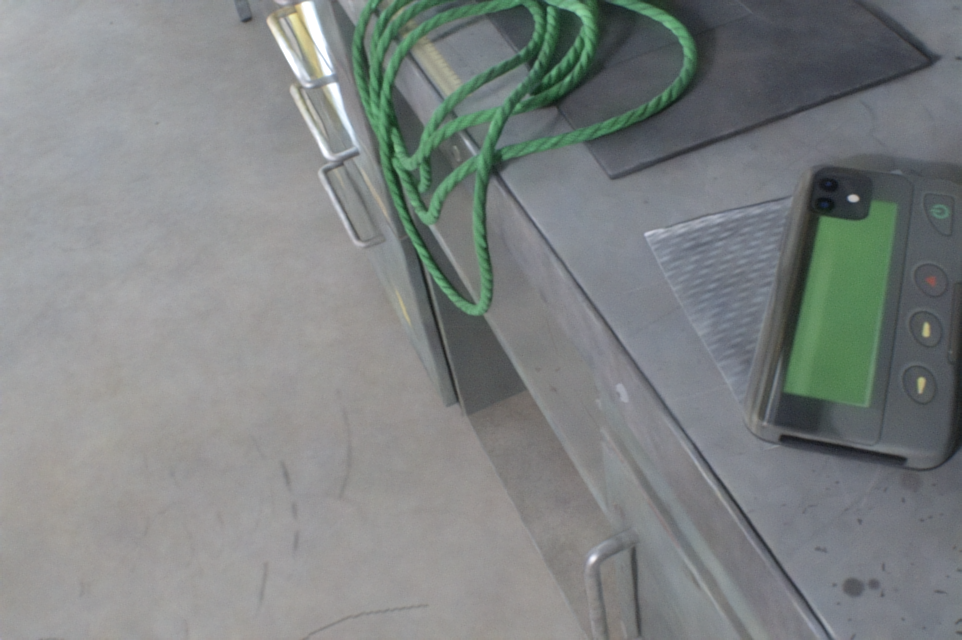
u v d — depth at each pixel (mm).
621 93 554
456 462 1540
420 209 620
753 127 524
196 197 2068
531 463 1394
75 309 1898
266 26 2484
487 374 1426
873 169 493
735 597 520
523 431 1431
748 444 399
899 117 516
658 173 514
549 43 585
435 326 1360
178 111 2292
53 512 1585
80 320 1875
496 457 1409
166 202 2073
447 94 584
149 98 2349
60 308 1906
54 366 1805
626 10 604
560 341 1009
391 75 618
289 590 1433
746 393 402
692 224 485
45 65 2542
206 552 1496
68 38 2617
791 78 542
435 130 575
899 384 392
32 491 1619
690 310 449
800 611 350
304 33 1315
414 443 1576
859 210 460
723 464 395
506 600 1375
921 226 446
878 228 449
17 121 2382
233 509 1541
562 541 1306
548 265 492
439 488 1514
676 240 479
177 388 1724
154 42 2523
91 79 2453
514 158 538
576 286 470
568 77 559
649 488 620
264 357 1743
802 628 353
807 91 533
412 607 1389
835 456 389
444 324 1331
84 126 2316
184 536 1520
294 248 1917
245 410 1670
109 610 1450
